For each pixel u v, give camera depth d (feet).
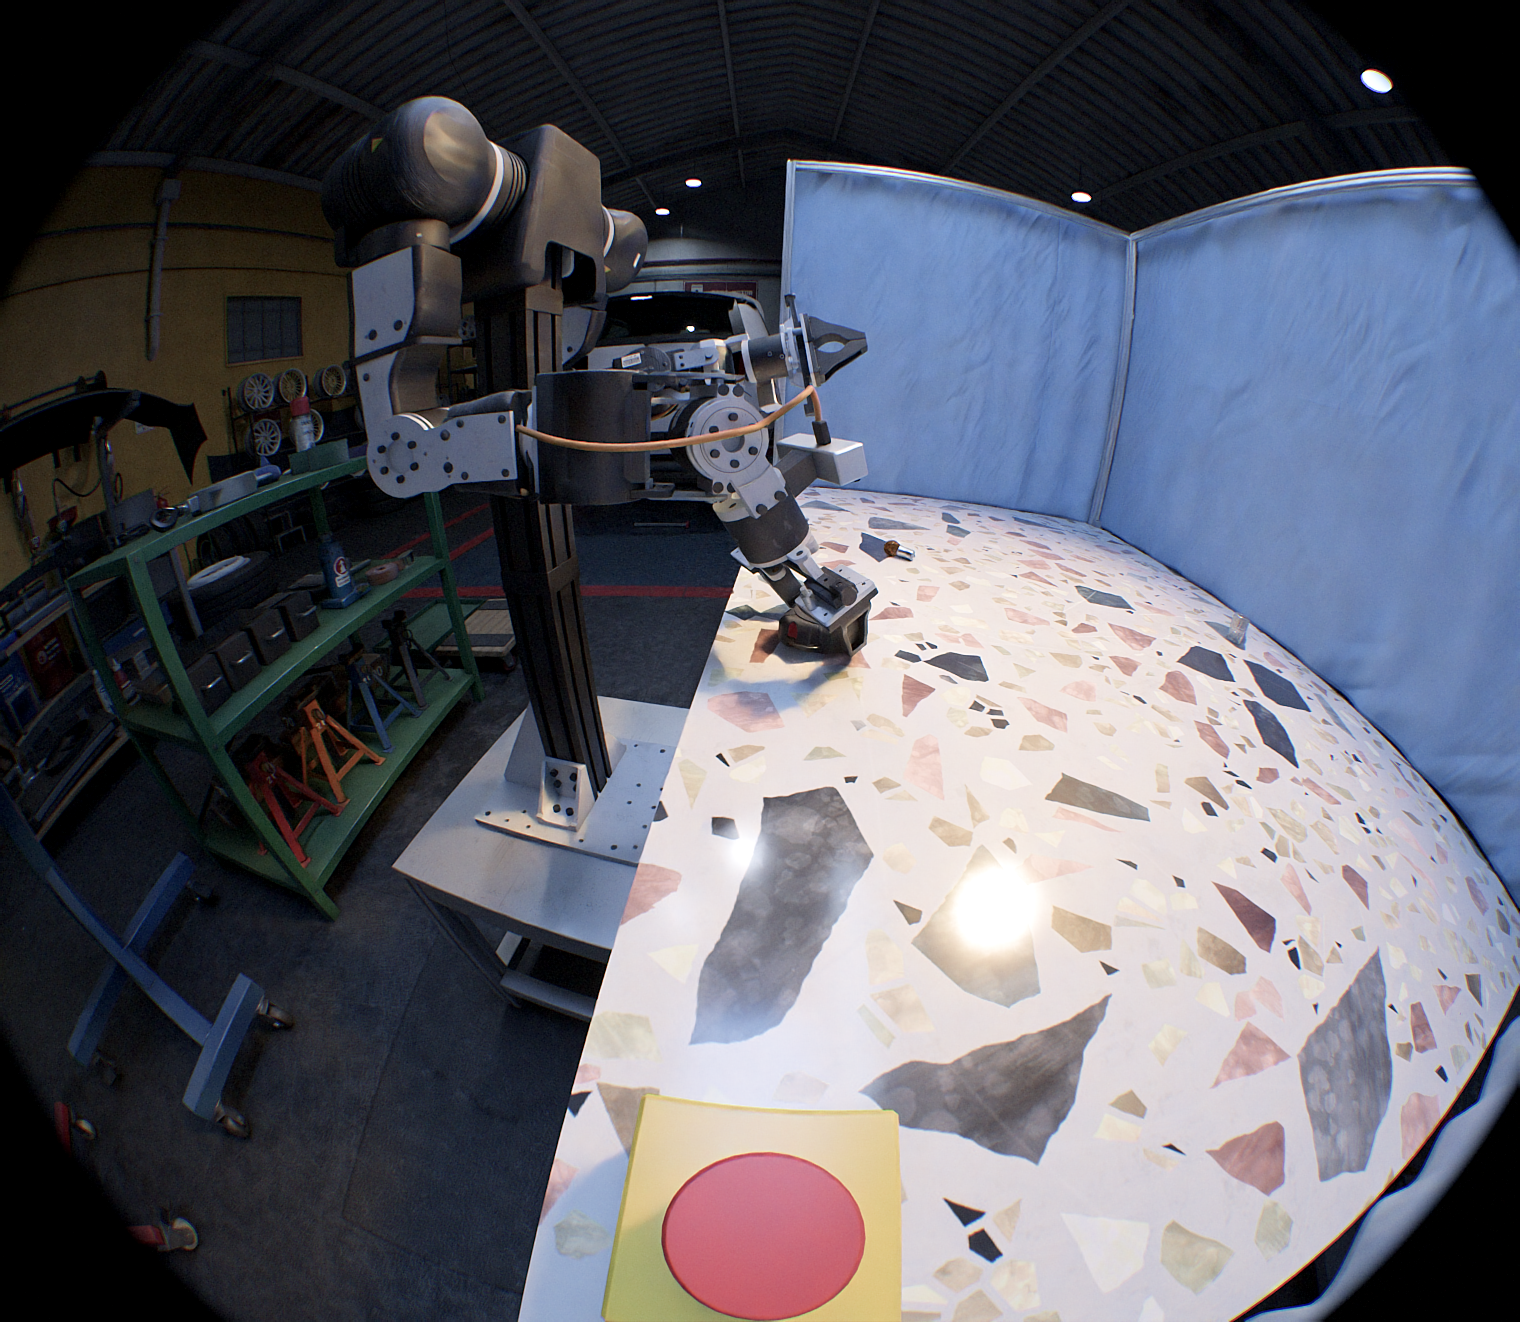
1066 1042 0.460
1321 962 0.421
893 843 0.788
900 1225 0.211
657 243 25.553
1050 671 1.323
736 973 0.579
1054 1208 0.267
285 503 11.140
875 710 1.127
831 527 2.576
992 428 3.359
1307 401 1.275
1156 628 1.686
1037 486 3.554
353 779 3.381
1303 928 0.497
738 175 22.127
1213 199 8.063
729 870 0.732
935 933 0.634
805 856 0.762
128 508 4.663
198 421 3.601
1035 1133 0.360
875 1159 0.264
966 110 10.934
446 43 4.333
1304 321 1.109
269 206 5.909
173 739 1.623
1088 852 0.748
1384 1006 0.269
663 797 0.861
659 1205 0.223
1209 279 1.697
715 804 0.855
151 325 3.854
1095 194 12.513
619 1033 0.489
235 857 2.331
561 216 0.923
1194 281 1.843
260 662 2.361
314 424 11.865
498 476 0.887
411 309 0.674
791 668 1.276
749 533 1.111
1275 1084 0.287
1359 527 1.112
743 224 25.033
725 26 7.518
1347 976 0.369
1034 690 1.228
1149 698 1.209
